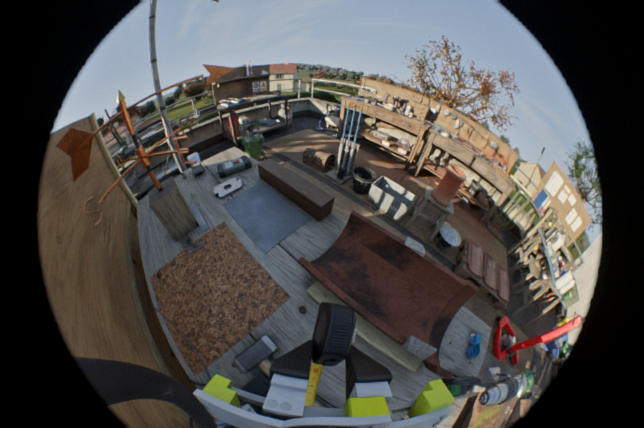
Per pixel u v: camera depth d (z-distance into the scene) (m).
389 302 0.365
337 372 0.267
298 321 0.341
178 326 0.272
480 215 2.046
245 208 0.548
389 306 0.356
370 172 1.938
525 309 0.901
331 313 0.117
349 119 3.354
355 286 0.387
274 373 0.076
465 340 0.288
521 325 0.778
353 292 0.367
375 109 2.237
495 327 0.878
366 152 2.760
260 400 0.061
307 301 0.375
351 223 0.457
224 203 0.556
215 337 0.282
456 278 0.310
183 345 0.244
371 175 1.943
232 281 0.382
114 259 0.264
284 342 0.305
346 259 0.442
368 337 0.303
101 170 0.289
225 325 0.307
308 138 2.931
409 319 0.331
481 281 1.114
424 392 0.054
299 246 0.475
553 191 0.840
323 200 0.504
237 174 0.677
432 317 0.328
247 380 0.232
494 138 1.496
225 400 0.051
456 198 2.237
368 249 0.438
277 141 2.770
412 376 0.248
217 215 0.519
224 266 0.406
